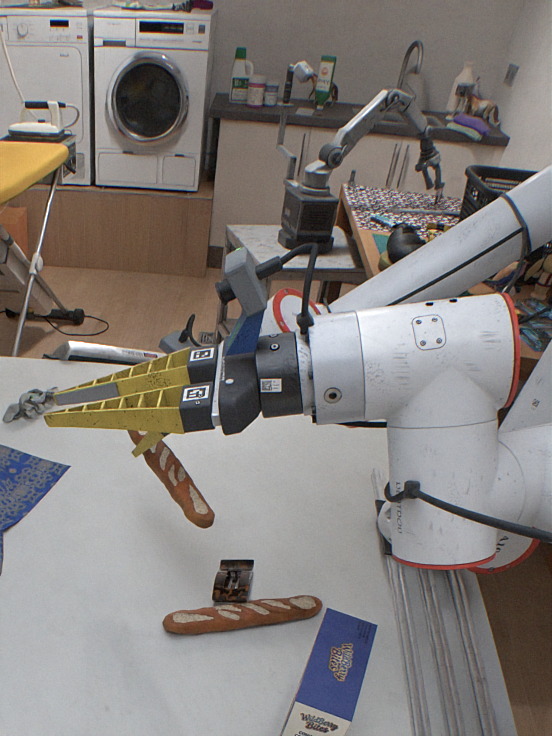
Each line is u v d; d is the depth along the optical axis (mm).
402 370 410
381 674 920
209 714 875
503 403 418
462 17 3125
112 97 3127
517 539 835
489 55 3215
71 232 3706
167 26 2884
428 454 430
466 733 856
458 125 3043
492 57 3219
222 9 3266
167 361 518
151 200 3495
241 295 411
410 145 3155
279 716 873
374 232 2257
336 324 422
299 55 3363
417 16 3151
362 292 768
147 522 1123
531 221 670
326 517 1141
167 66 2983
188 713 875
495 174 2023
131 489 1181
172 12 2890
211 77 3386
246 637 961
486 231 689
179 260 3737
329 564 1064
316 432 1319
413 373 409
